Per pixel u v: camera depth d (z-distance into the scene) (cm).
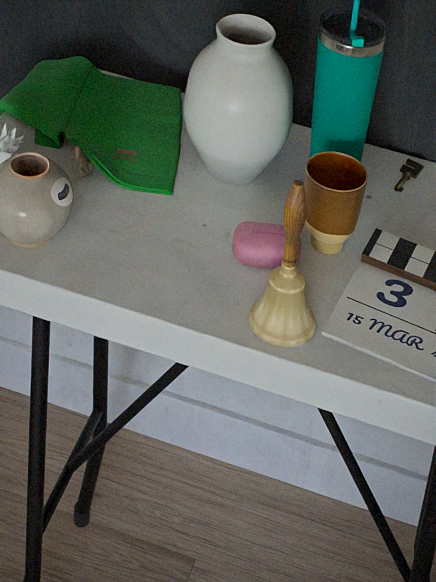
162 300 147.1
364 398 140.4
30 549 181.2
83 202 160.2
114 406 238.1
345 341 144.3
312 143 164.3
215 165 163.8
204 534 222.5
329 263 155.8
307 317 144.6
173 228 158.0
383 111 179.6
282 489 232.4
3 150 158.2
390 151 176.9
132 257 152.7
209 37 186.6
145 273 150.6
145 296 147.3
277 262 152.4
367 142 184.6
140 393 234.6
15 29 195.0
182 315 145.4
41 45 197.1
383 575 219.7
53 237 154.0
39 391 168.8
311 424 227.4
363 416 141.6
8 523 219.8
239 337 143.5
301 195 137.4
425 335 146.5
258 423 230.1
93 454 208.4
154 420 236.6
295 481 232.8
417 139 175.8
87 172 163.9
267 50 158.9
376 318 147.9
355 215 153.7
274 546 222.0
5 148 158.6
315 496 232.0
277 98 159.3
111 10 190.6
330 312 148.6
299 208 137.7
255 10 183.8
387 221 163.9
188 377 231.3
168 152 169.8
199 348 144.4
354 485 228.9
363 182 154.5
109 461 233.2
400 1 172.5
